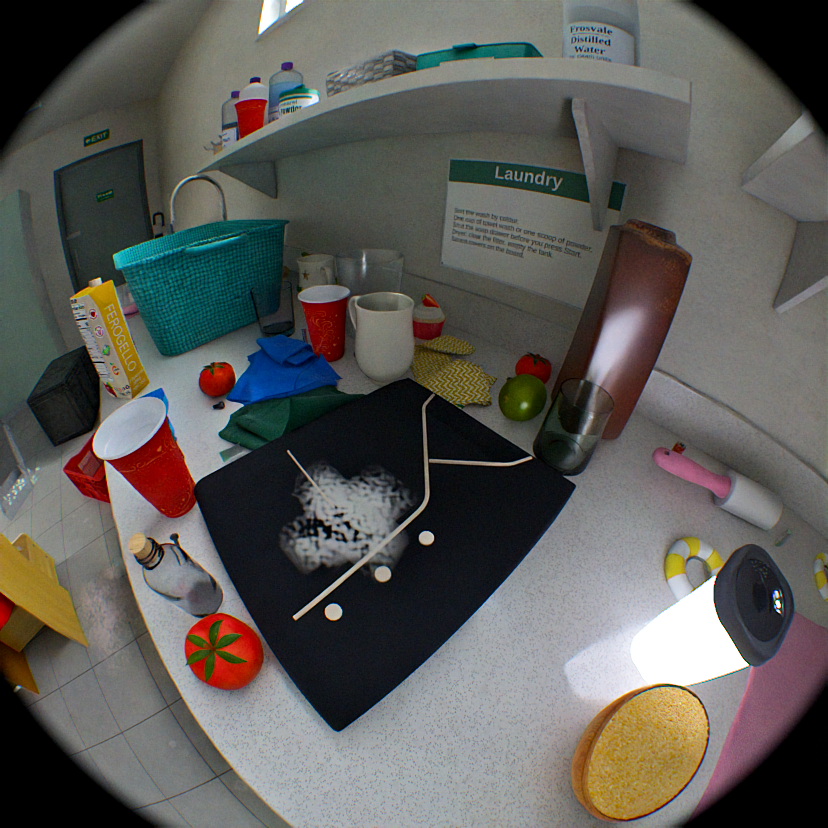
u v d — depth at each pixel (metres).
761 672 0.112
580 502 0.306
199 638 0.145
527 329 0.511
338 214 0.702
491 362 0.521
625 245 0.246
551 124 0.272
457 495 0.270
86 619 0.651
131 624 0.727
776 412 0.273
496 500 0.267
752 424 0.304
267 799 0.086
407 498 0.265
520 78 0.158
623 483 0.327
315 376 0.443
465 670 0.183
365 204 0.631
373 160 0.553
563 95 0.171
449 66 0.181
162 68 0.953
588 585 0.234
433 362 0.502
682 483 0.324
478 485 0.279
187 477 0.258
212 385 0.383
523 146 0.367
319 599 0.190
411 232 0.592
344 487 0.269
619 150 0.284
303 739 0.133
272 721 0.139
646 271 0.249
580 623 0.207
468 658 0.190
